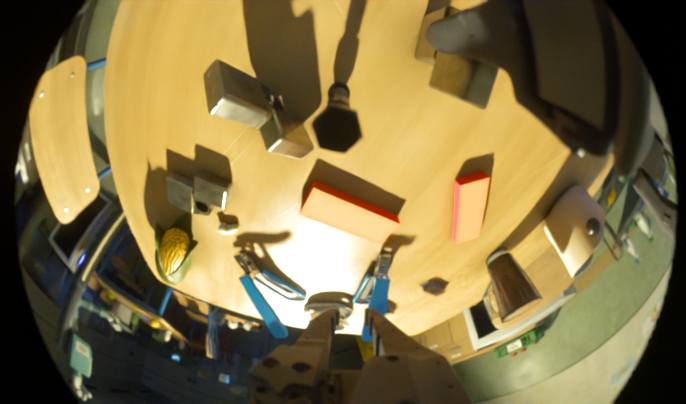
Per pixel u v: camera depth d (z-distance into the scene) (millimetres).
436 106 138
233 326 1294
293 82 126
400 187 188
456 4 81
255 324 1335
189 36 86
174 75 104
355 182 184
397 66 119
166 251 177
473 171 176
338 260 261
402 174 179
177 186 158
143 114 118
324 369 59
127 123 118
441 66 78
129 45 65
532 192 194
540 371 738
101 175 245
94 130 617
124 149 136
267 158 165
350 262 265
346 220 197
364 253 252
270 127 111
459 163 171
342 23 99
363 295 316
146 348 3837
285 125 116
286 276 288
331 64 119
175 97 117
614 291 403
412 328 511
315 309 345
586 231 137
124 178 160
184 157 156
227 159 162
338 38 106
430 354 59
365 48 111
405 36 104
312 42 107
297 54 112
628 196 418
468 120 143
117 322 561
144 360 3444
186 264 209
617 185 457
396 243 242
